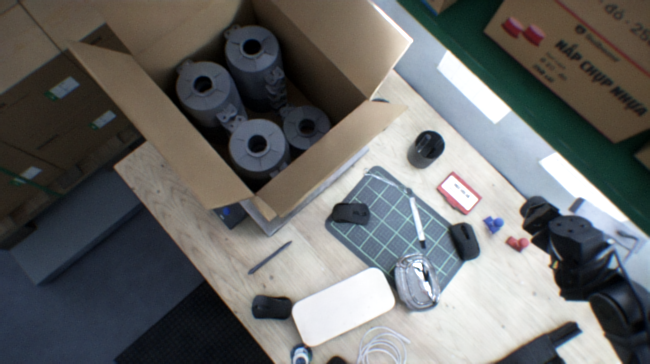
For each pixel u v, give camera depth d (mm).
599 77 476
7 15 1323
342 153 690
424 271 1015
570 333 1065
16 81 1272
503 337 1083
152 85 792
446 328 1084
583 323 1098
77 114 1555
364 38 761
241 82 962
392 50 737
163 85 960
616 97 478
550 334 1077
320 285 1100
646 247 949
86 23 1325
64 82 1396
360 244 1126
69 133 1604
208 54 991
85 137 1688
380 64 764
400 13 1065
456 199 1150
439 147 1139
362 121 747
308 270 1108
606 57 452
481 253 1132
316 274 1106
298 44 907
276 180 761
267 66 911
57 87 1392
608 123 512
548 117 536
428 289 1005
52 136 1553
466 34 561
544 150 991
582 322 1098
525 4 481
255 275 1101
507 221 1155
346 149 694
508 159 1132
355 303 1041
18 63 1286
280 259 1113
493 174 1186
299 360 950
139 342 1838
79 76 1423
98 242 1904
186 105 884
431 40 1041
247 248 1117
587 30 446
